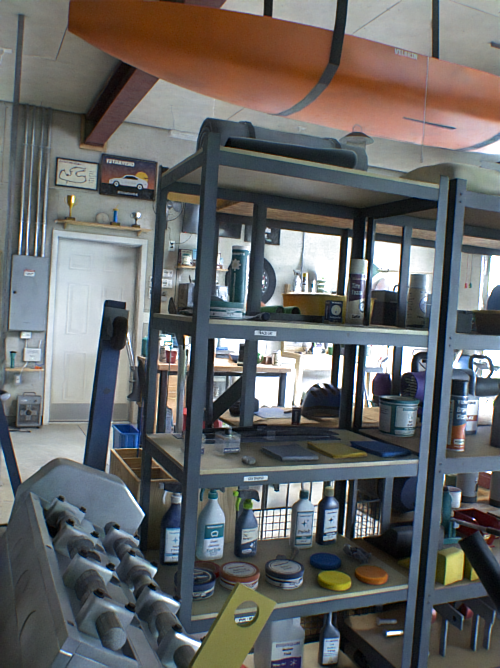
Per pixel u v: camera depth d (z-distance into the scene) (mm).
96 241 6902
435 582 2052
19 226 6460
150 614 726
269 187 2061
